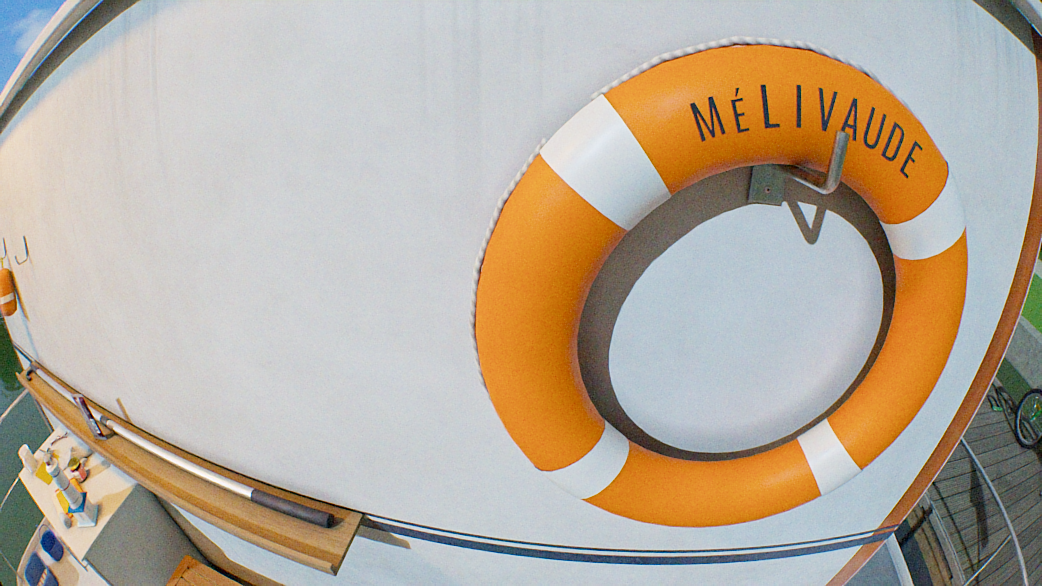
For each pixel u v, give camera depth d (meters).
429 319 0.522
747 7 0.324
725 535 0.650
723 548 0.670
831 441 0.431
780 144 0.297
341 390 0.602
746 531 0.642
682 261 0.447
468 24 0.370
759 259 0.433
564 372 0.420
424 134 0.424
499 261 0.374
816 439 0.449
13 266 0.730
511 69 0.386
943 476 1.689
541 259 0.357
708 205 0.417
